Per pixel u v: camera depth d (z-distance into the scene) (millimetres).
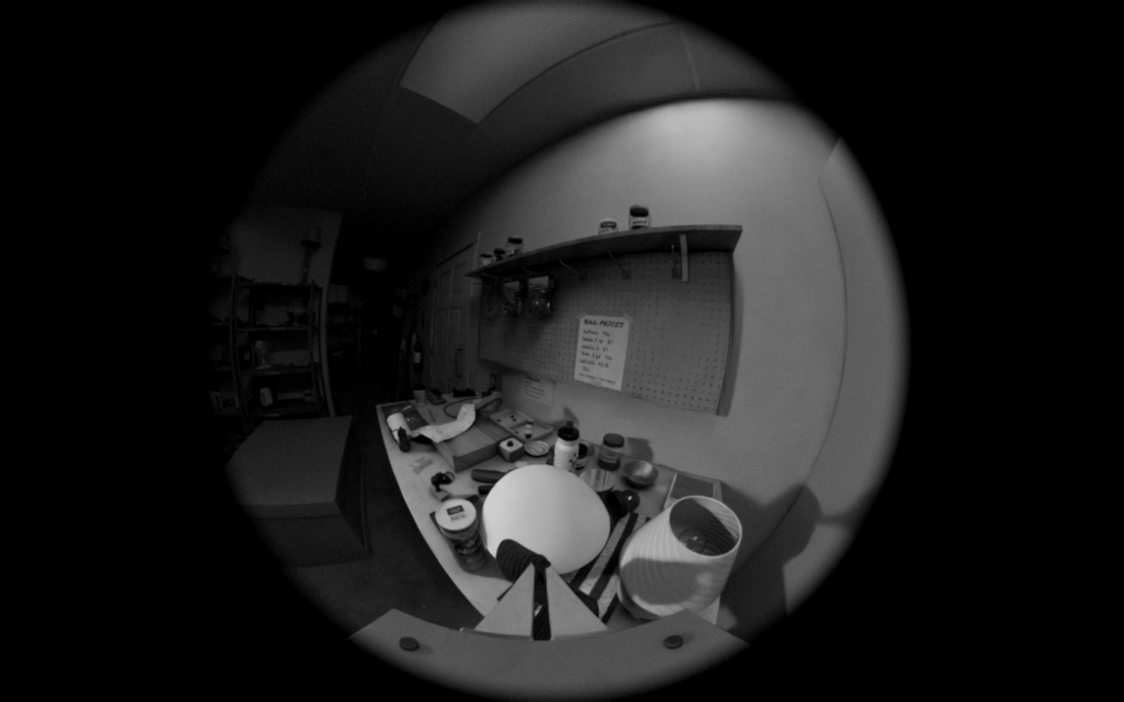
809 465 234
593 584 201
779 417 346
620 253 638
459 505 237
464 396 1172
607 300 686
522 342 962
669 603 84
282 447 401
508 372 1100
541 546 176
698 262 481
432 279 1980
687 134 410
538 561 99
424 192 1270
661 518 184
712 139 354
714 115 296
